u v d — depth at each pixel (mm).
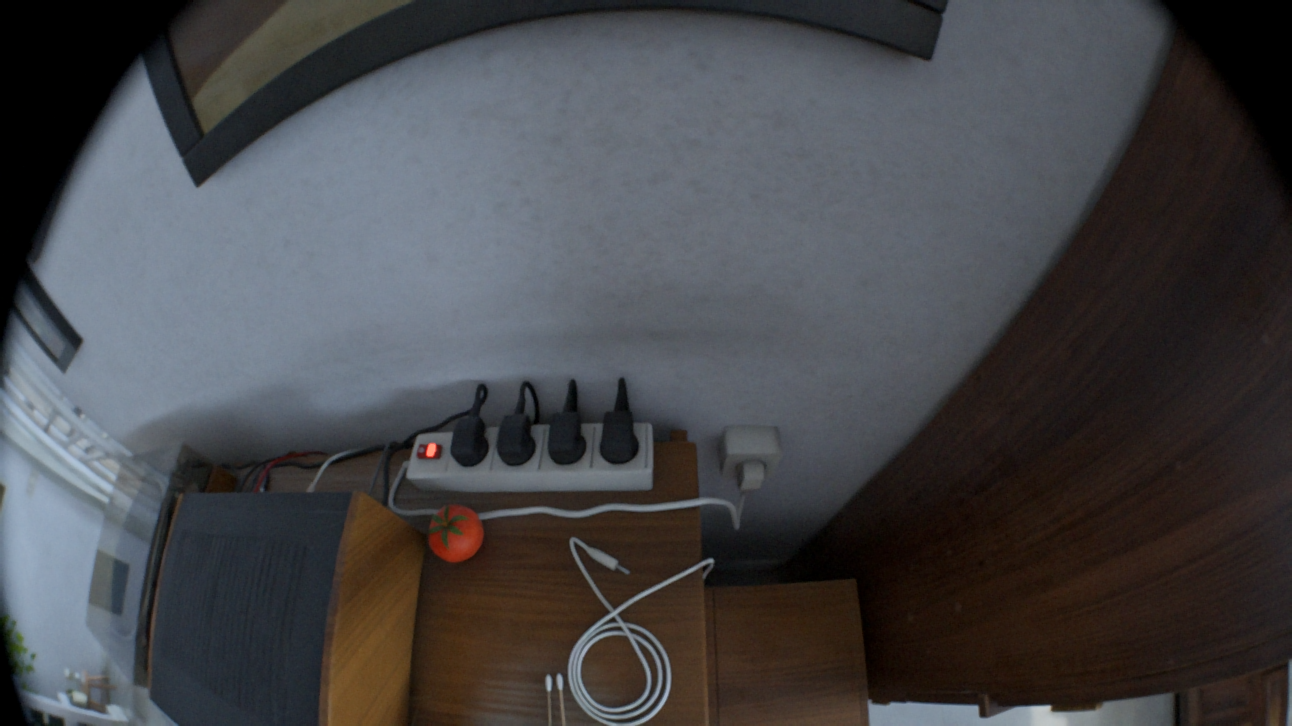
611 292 312
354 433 471
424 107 145
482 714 312
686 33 128
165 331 198
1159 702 841
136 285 121
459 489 399
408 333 325
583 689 326
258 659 200
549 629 350
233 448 460
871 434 522
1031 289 264
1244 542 66
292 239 195
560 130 182
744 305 328
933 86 133
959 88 127
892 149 184
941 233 238
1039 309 253
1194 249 73
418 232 231
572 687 326
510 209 231
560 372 402
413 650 332
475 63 128
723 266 290
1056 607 248
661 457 429
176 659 176
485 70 134
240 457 491
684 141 196
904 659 502
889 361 386
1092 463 215
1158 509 147
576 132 185
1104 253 160
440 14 82
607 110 173
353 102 121
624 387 420
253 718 177
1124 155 96
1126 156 95
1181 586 119
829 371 406
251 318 248
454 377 393
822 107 166
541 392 430
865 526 654
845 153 194
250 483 392
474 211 227
